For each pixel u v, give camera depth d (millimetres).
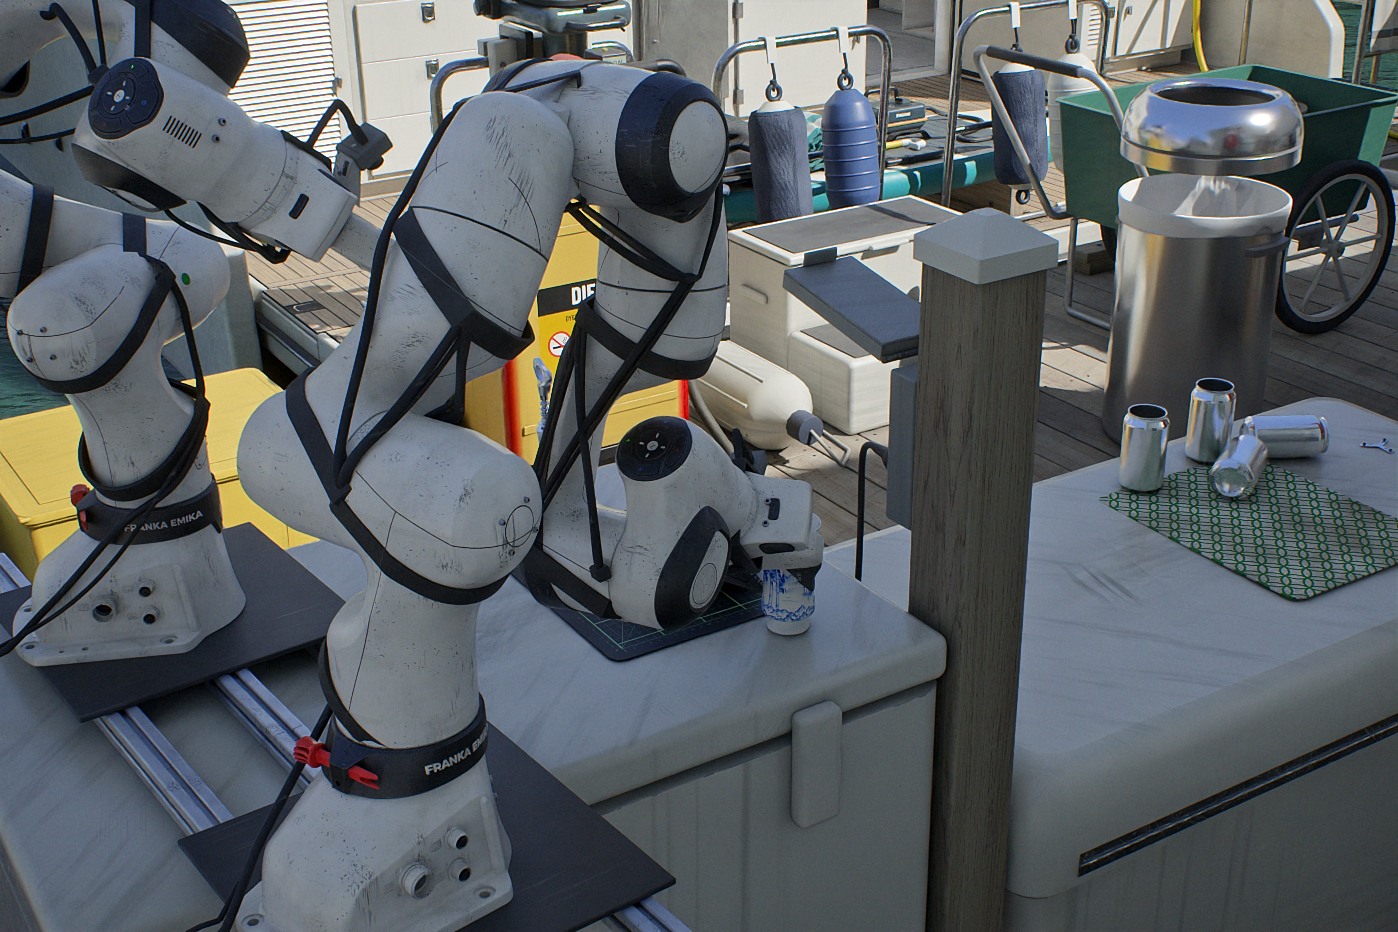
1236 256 4049
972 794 1913
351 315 5319
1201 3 8400
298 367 5401
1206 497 2618
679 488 1505
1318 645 2237
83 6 1477
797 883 1818
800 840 1798
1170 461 2736
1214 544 2479
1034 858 2000
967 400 1712
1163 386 4205
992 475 1757
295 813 1346
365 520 1228
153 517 1705
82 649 1724
